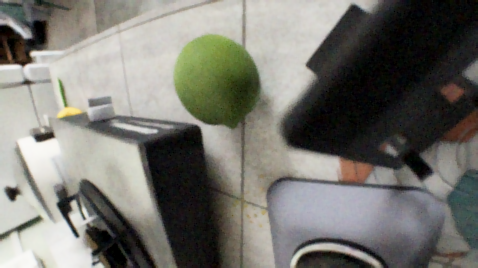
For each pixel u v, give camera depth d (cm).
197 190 18.5
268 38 13.5
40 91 50.6
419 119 9.7
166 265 17.2
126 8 131.4
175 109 21.4
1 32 344.5
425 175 8.0
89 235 22.2
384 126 5.3
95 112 20.4
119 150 13.6
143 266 22.0
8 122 44.2
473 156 8.7
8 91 42.8
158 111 23.3
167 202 15.1
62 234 51.0
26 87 46.8
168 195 15.1
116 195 17.7
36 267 36.0
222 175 21.0
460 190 9.5
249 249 23.1
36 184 31.4
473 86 6.4
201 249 20.7
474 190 9.1
